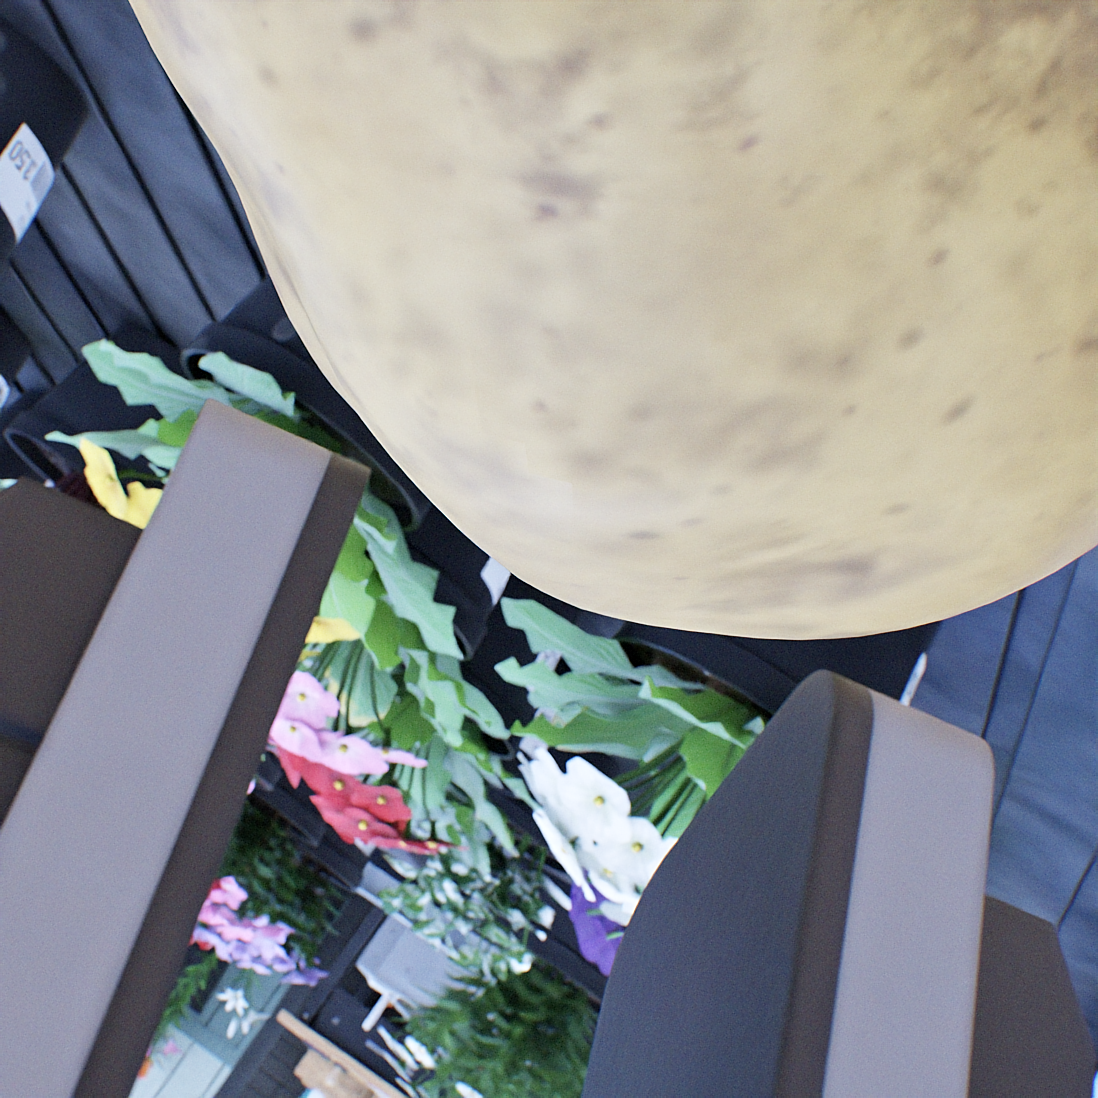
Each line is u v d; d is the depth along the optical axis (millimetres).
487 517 132
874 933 78
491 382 119
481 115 107
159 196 992
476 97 106
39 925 67
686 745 743
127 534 83
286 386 771
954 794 84
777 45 104
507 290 115
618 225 111
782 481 125
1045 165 116
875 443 125
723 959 84
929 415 125
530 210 111
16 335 1400
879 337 119
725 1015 81
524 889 1403
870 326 118
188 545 78
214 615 77
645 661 821
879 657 760
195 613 77
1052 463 132
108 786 71
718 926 87
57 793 70
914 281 117
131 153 963
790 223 112
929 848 81
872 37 105
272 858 1863
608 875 775
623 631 781
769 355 117
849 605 143
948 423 126
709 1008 84
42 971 66
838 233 113
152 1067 7483
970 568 139
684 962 89
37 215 1150
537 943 1561
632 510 125
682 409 119
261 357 776
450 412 122
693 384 118
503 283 115
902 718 85
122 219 1044
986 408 126
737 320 115
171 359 1190
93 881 69
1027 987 84
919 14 106
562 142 107
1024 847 1016
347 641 998
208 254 1007
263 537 80
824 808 81
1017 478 132
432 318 118
